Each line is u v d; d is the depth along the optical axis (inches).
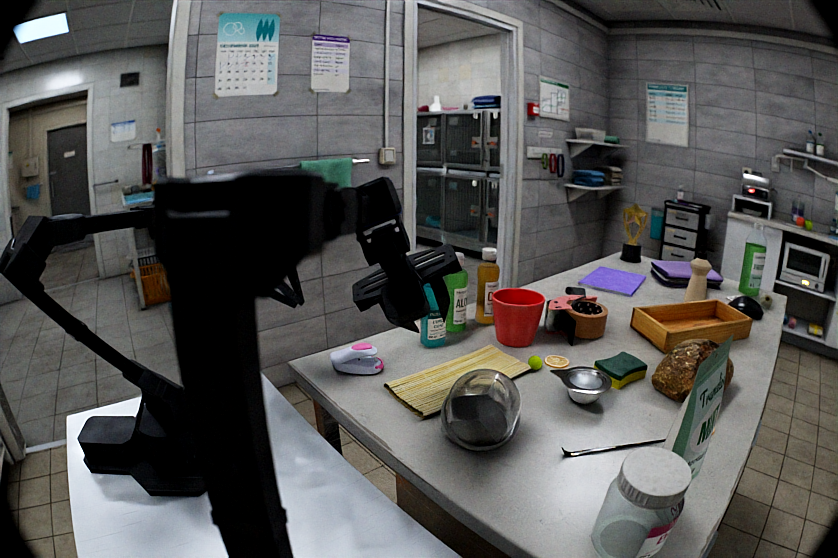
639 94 134.93
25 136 173.93
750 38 93.07
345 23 74.23
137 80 140.75
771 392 73.46
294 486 22.09
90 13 82.42
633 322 36.62
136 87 141.80
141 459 21.52
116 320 111.94
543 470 20.44
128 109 142.50
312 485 22.32
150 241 165.17
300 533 18.69
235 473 7.94
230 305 7.27
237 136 67.66
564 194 135.83
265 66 66.99
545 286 48.64
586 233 151.17
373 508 20.90
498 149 167.14
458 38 190.48
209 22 57.52
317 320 87.56
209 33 58.28
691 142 124.33
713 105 113.76
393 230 22.09
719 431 21.35
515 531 16.55
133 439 21.28
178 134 60.15
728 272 108.29
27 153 178.60
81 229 15.09
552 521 16.92
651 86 129.81
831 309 84.42
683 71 118.61
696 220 114.38
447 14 91.12
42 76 107.84
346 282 90.12
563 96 123.97
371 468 63.26
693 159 125.37
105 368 84.20
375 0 76.59
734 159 112.99
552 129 124.30
